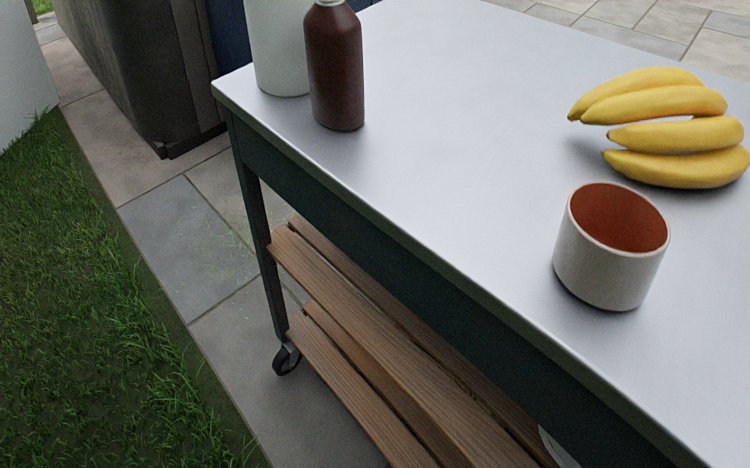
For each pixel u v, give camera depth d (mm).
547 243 431
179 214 1627
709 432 296
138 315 1213
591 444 369
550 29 812
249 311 1273
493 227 457
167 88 1788
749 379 319
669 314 358
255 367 1128
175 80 1786
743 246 404
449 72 723
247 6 668
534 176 512
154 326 1179
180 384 1095
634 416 312
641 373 324
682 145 454
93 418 1022
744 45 2232
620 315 361
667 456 303
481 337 440
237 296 1319
